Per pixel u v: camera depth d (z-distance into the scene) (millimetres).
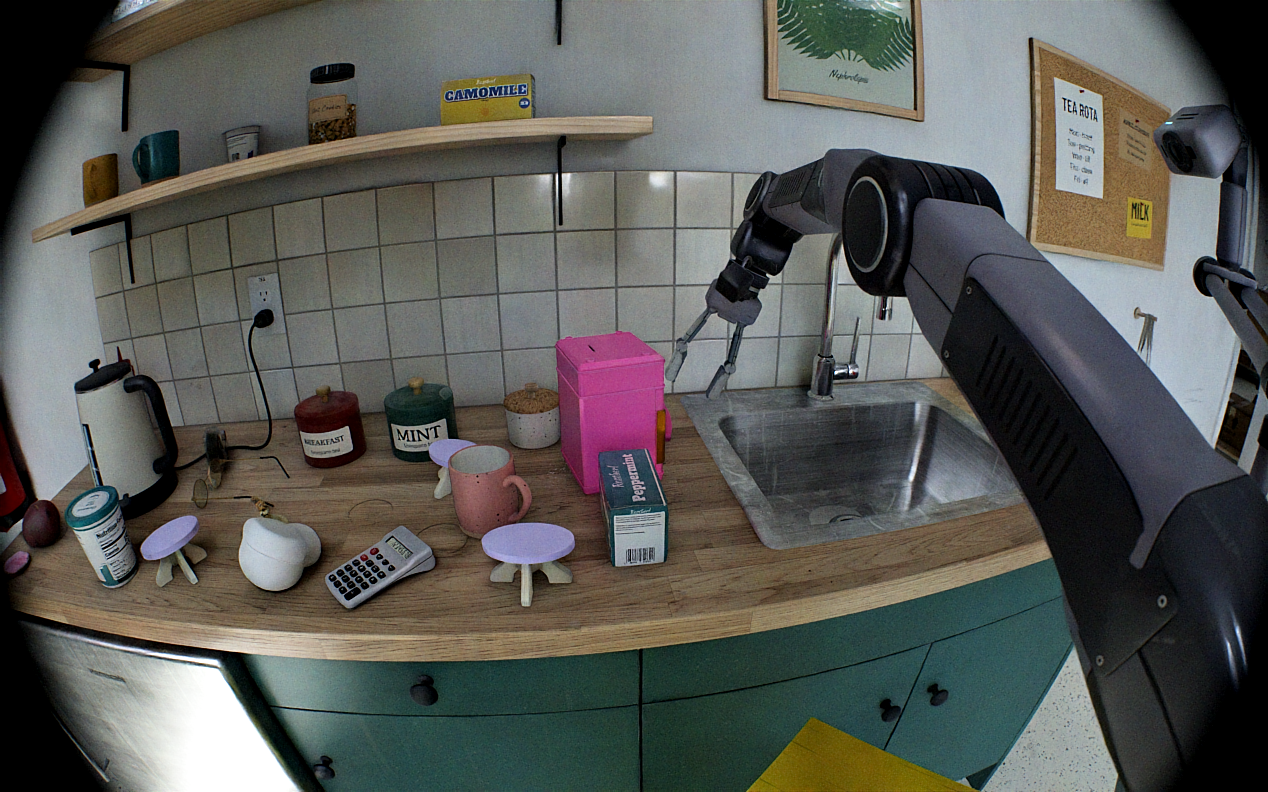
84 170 625
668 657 660
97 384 607
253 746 588
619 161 972
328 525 713
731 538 712
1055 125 1032
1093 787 982
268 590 578
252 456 882
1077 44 972
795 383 1176
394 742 661
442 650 556
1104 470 147
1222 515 106
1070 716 1240
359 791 702
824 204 396
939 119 1018
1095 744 1114
